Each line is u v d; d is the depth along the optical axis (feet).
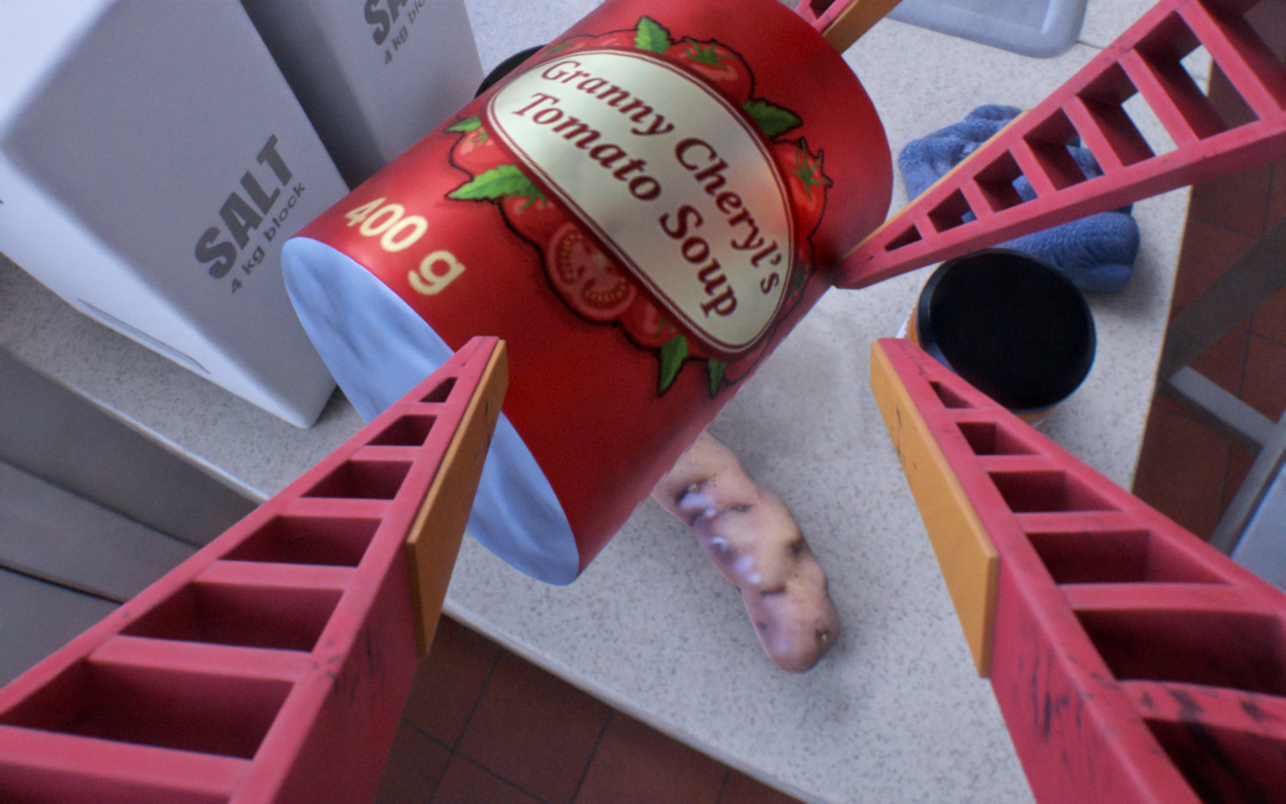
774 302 0.652
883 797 1.190
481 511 0.677
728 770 3.676
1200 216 4.501
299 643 0.298
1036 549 0.295
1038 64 1.703
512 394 0.537
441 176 0.619
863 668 1.273
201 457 1.569
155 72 0.970
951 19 1.764
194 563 0.309
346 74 1.305
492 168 0.615
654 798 3.664
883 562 1.338
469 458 0.403
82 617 2.741
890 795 1.190
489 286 0.559
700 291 0.606
